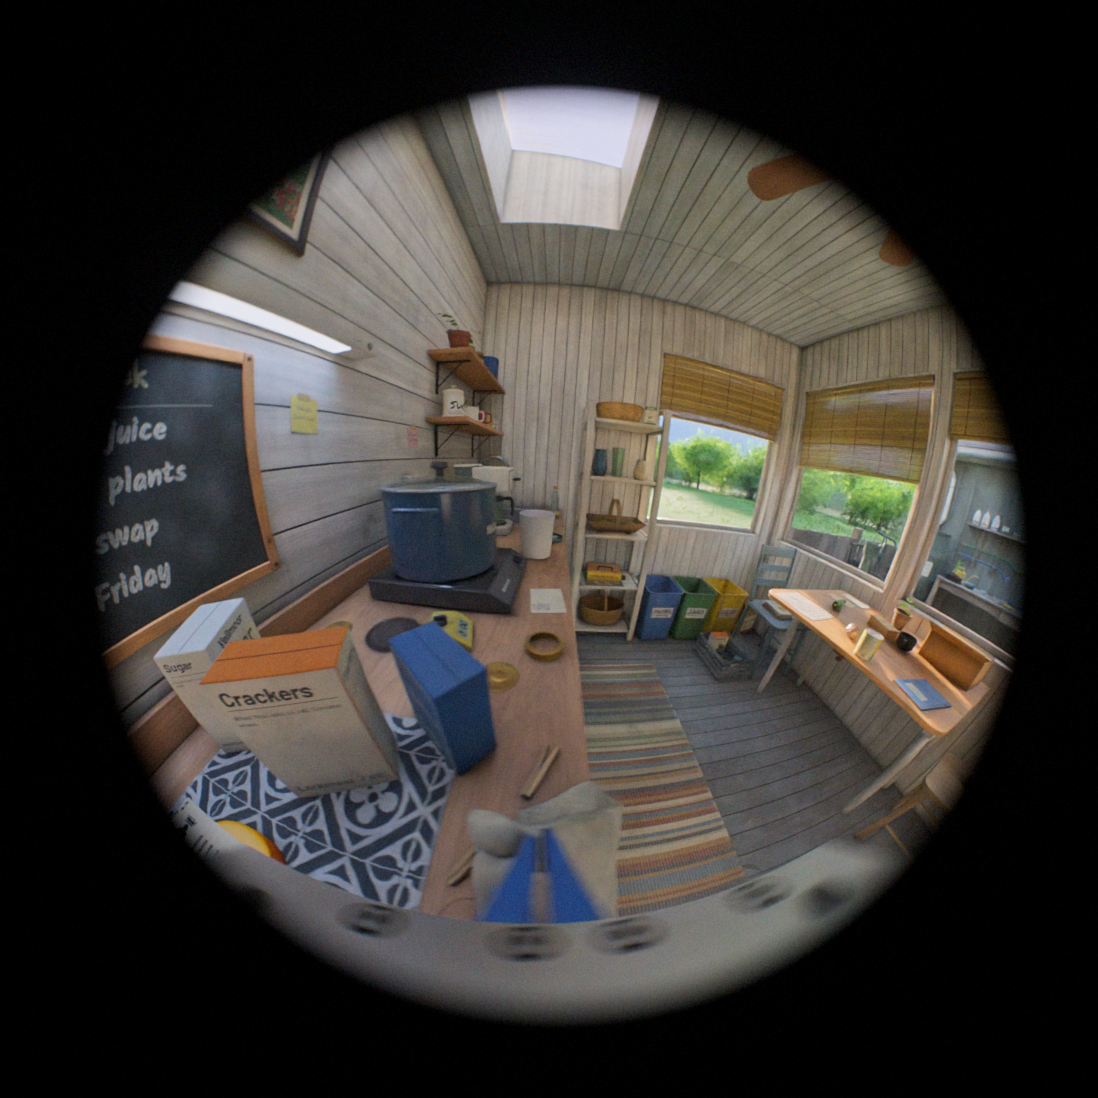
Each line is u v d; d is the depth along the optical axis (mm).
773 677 1522
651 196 574
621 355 1502
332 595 523
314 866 116
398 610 562
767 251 680
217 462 234
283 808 152
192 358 146
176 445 162
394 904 113
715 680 1540
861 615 921
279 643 167
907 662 567
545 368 1535
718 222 620
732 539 1980
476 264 1052
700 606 1832
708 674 1597
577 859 115
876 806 555
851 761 820
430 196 487
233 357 207
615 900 135
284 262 216
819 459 1451
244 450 278
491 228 813
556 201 734
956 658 420
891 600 904
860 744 891
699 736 1156
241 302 162
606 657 1759
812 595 1131
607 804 256
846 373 1069
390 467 764
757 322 1294
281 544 391
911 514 796
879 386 877
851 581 1185
